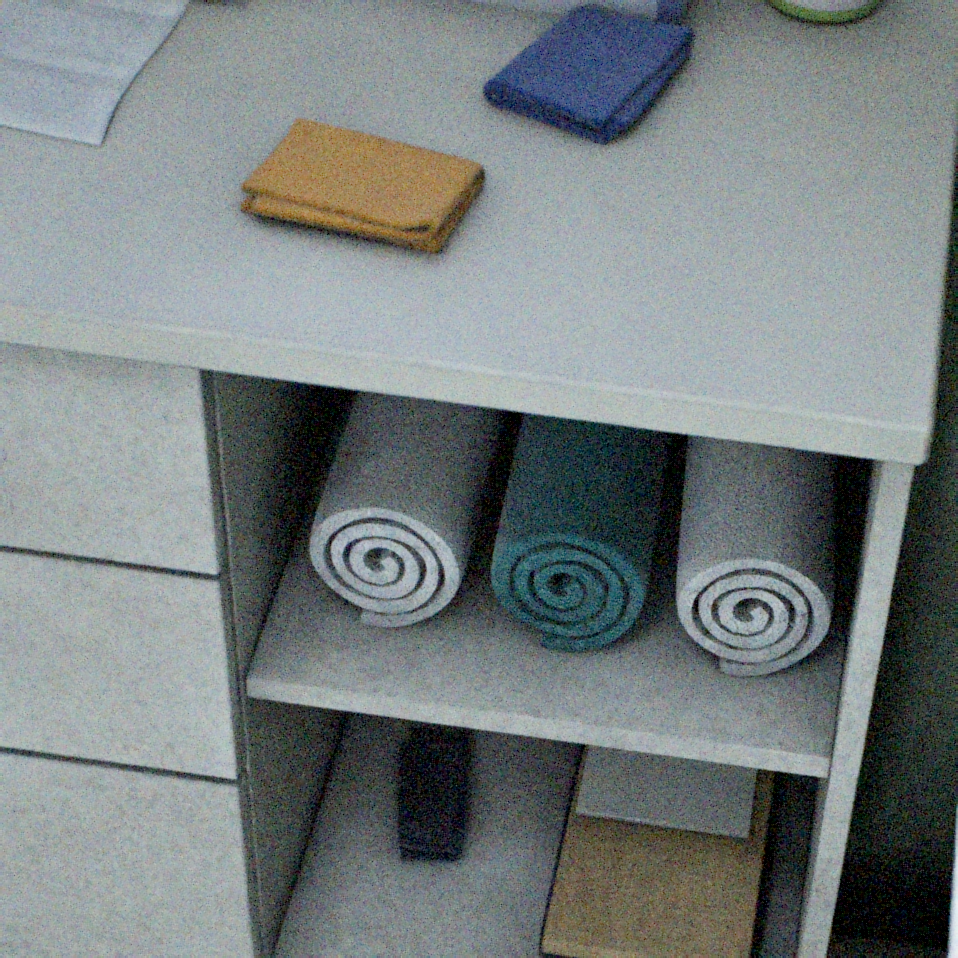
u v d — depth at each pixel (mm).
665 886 1540
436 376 1134
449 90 1287
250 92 1274
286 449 1378
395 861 1602
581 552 1327
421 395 1143
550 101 1261
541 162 1247
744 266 1196
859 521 1478
